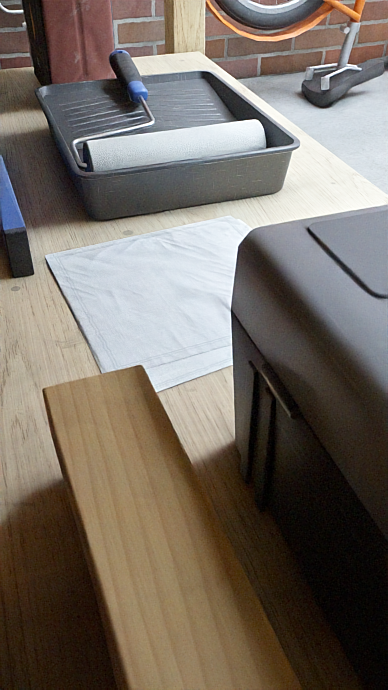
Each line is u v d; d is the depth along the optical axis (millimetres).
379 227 367
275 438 380
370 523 282
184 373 542
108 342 574
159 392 527
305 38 1984
